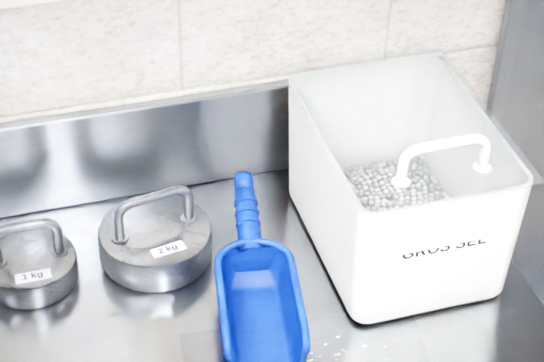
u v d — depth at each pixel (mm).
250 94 1010
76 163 998
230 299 932
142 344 897
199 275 956
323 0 989
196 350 893
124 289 945
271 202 1041
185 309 929
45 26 920
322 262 979
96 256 976
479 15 1055
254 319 918
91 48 946
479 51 1083
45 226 917
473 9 1048
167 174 1038
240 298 937
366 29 1024
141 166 1023
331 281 961
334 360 890
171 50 973
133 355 887
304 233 1009
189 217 968
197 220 971
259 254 937
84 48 944
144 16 943
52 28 923
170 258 932
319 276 965
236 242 933
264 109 1026
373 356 894
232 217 1023
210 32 974
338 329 916
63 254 940
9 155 970
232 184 1061
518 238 1258
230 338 853
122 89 982
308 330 861
